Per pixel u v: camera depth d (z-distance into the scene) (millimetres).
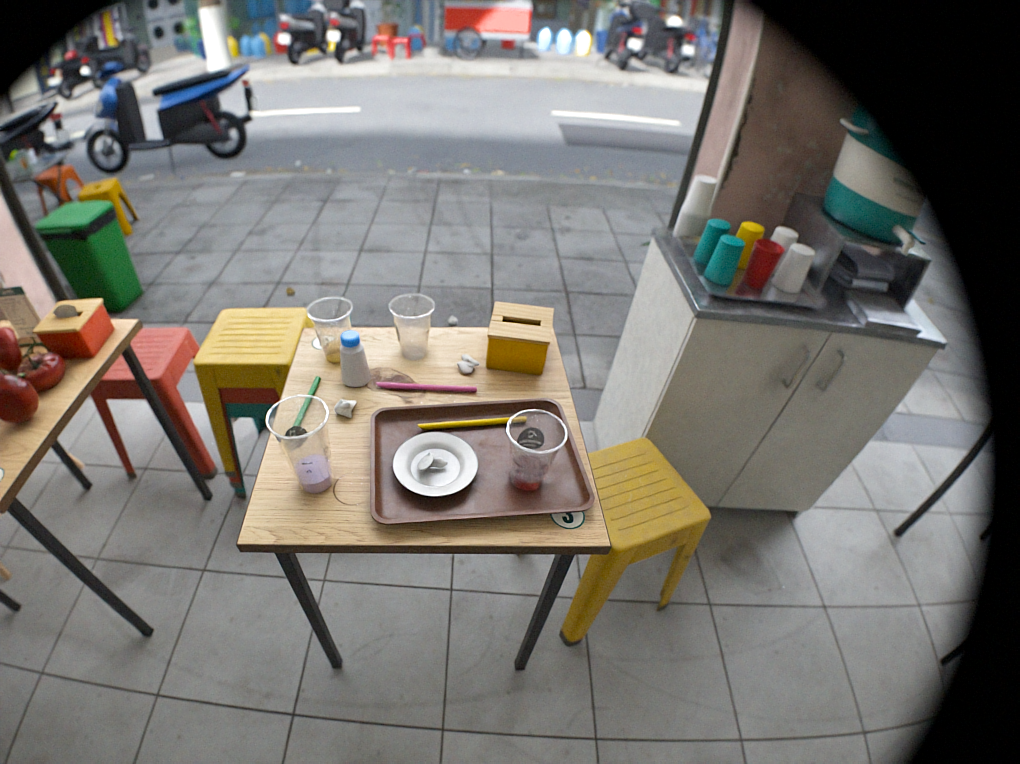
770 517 1651
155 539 1625
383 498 829
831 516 1647
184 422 1615
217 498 1736
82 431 1972
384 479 857
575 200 3452
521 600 1474
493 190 3568
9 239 1654
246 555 1584
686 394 1257
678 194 1528
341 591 1500
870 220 1004
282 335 1405
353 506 823
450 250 2927
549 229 3120
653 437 1387
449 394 1004
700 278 1113
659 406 1298
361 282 2696
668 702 1270
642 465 1229
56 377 1026
